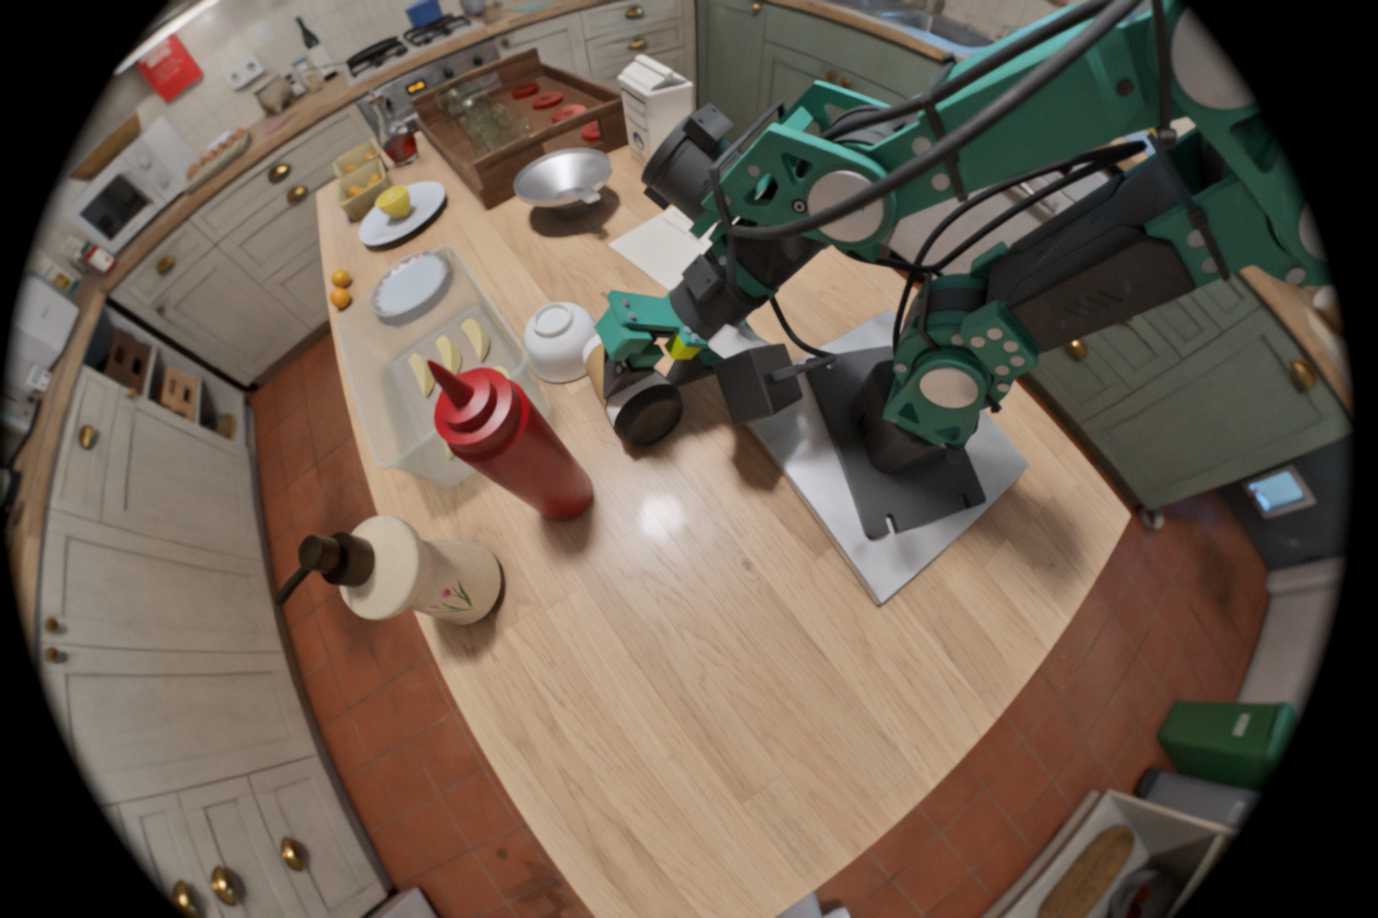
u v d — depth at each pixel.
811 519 0.337
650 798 0.257
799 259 0.232
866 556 0.310
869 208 0.155
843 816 0.242
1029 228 0.994
